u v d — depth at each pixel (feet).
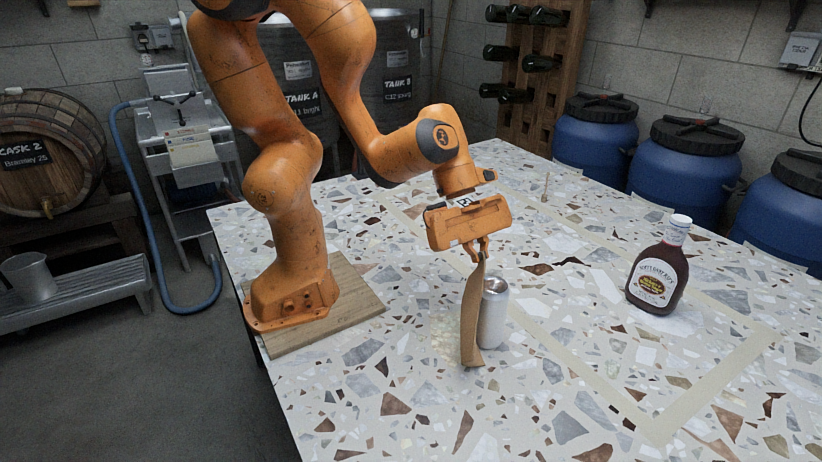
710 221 5.404
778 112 5.203
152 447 4.814
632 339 2.947
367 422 2.418
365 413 2.467
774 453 2.242
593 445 2.292
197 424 5.060
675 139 5.097
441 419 2.432
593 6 6.921
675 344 2.905
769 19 5.022
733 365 2.745
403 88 8.572
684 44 5.906
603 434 2.346
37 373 5.704
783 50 4.992
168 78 7.095
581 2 6.300
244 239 4.067
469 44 9.837
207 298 7.011
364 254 3.844
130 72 8.024
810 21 4.714
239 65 2.232
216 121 7.373
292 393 2.586
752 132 5.501
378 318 3.140
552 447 2.285
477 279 2.752
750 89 5.387
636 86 6.678
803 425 2.378
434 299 3.317
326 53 2.140
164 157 6.499
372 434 2.355
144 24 7.457
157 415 5.163
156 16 7.842
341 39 2.077
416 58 8.584
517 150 6.017
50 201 6.096
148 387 5.512
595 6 6.890
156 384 5.553
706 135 5.130
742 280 3.495
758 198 4.538
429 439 2.329
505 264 3.704
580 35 6.559
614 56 6.854
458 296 3.346
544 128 7.632
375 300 3.224
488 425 2.398
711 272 3.589
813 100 4.885
